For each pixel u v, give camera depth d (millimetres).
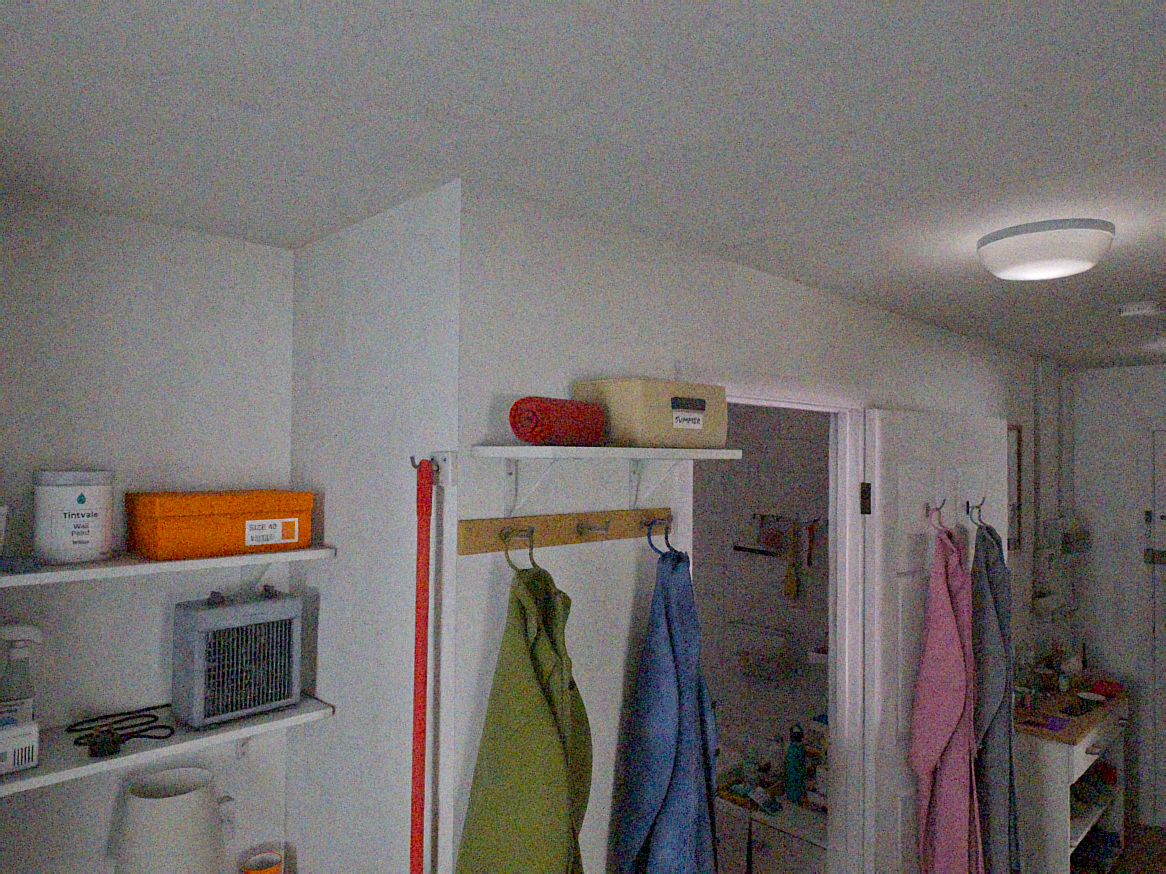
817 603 3422
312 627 1733
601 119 1107
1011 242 1603
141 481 1613
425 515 1317
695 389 1481
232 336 1744
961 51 913
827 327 2252
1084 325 2766
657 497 1710
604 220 1584
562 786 1245
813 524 3443
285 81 1003
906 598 2447
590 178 1344
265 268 1797
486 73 977
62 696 1514
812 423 3456
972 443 2697
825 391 2212
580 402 1364
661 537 1718
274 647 1597
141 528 1494
